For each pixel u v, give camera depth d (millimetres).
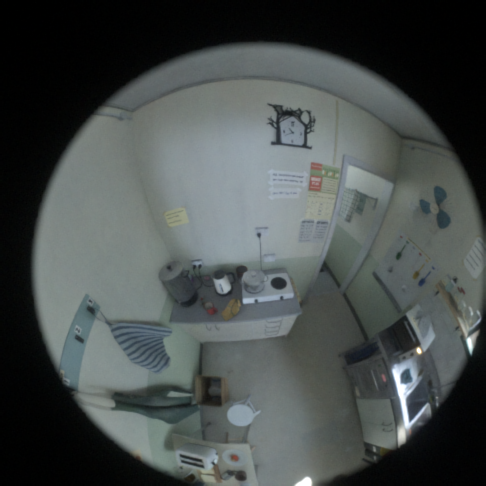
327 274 2619
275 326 1323
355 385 929
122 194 470
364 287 1626
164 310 955
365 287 1604
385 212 1053
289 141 629
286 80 246
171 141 503
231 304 1081
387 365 591
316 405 951
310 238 1246
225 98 356
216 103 375
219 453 265
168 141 495
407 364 489
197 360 1319
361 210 1386
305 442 555
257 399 1087
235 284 1323
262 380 1280
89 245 285
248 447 339
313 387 1148
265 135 600
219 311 1094
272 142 634
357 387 883
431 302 529
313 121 502
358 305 1755
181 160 628
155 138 439
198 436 528
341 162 731
